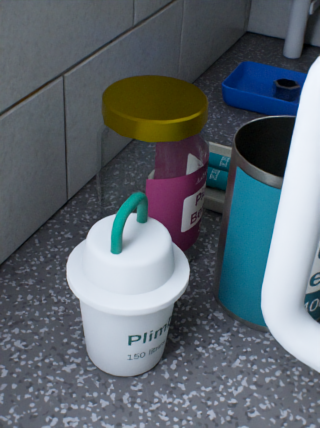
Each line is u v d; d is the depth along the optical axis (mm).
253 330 384
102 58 464
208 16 647
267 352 370
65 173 463
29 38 373
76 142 465
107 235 318
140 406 335
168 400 339
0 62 354
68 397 337
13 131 386
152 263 307
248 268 361
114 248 305
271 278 283
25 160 408
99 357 345
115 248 305
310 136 239
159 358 356
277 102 596
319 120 234
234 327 385
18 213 419
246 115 613
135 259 305
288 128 382
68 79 428
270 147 389
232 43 752
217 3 661
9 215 410
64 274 415
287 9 760
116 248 305
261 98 601
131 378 350
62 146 447
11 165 395
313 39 765
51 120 423
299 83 652
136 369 346
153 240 317
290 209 260
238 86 653
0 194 393
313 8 706
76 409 331
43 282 408
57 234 449
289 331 294
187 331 380
